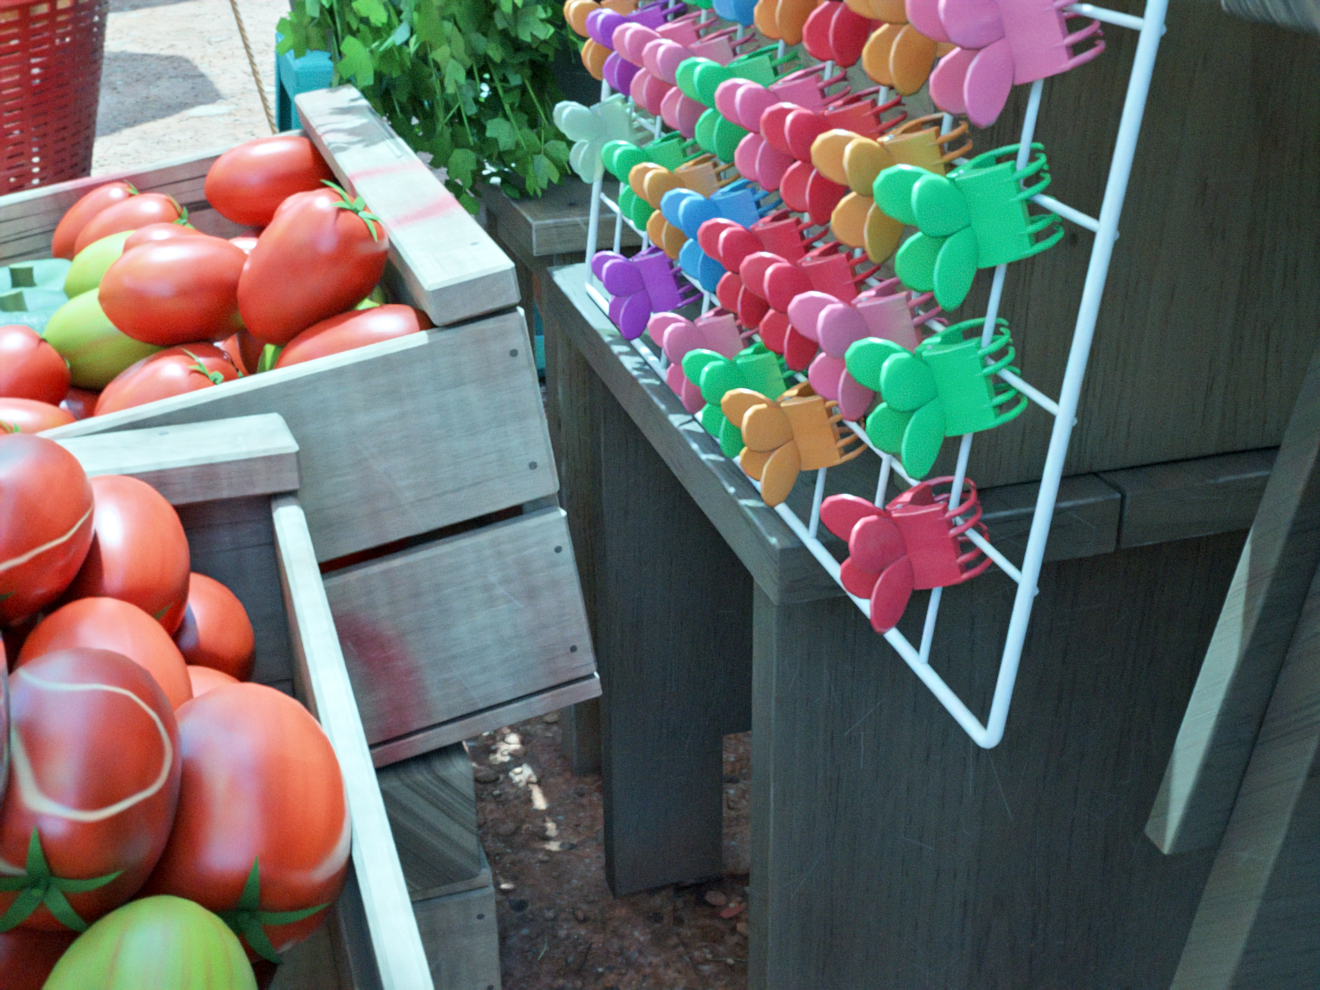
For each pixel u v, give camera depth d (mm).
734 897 1103
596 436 966
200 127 3493
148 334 738
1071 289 641
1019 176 458
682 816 1090
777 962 767
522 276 1277
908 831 758
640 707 1043
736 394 601
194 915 357
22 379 762
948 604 710
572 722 1213
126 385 687
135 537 540
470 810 786
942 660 722
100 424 657
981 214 464
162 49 4445
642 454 968
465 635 753
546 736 1288
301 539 592
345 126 962
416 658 749
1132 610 744
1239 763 599
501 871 1135
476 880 814
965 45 439
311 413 684
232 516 643
